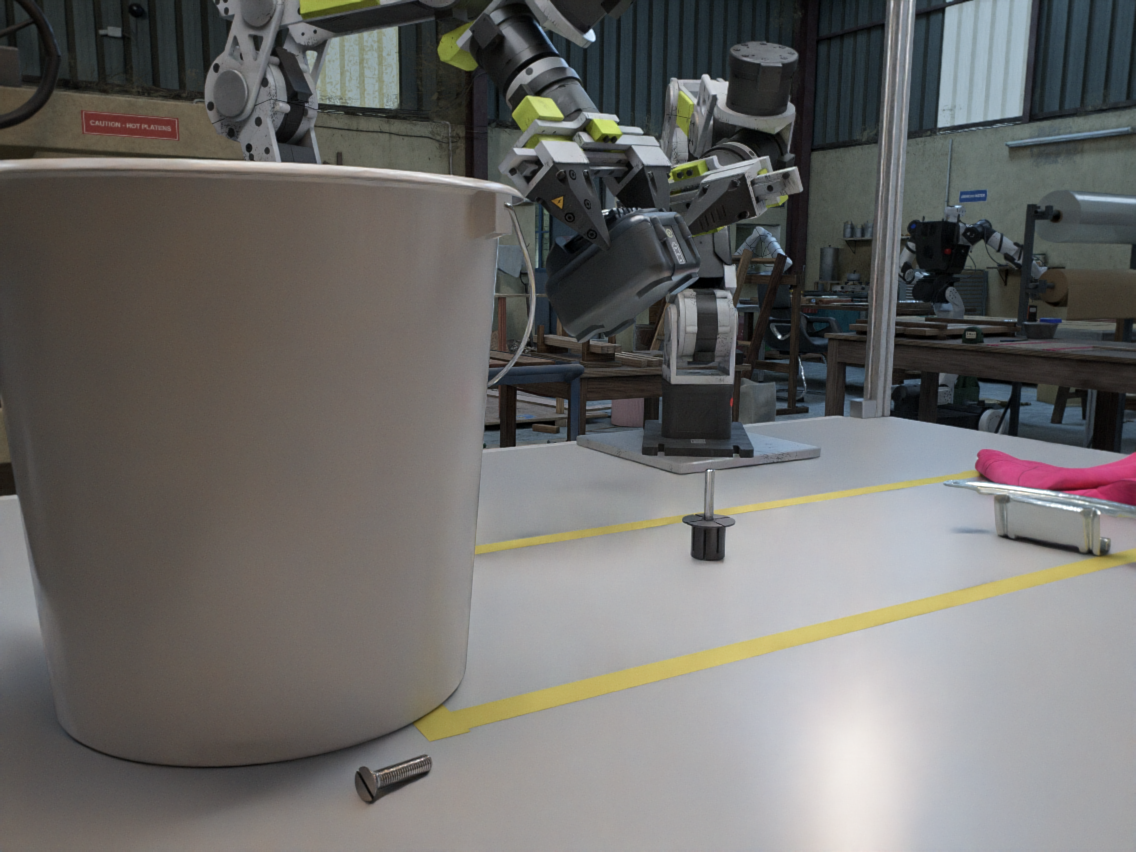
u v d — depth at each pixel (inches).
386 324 17.25
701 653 23.36
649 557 31.11
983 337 166.66
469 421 19.75
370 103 379.92
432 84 388.61
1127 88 353.41
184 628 17.21
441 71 390.18
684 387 47.17
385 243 16.91
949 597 27.54
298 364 16.54
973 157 403.28
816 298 376.34
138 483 16.65
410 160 386.94
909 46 58.00
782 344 322.32
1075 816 16.58
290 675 17.73
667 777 17.68
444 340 18.40
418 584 19.00
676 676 22.05
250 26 35.55
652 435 48.47
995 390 354.88
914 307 318.31
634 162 32.47
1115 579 29.34
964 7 406.50
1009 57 392.23
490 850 15.44
